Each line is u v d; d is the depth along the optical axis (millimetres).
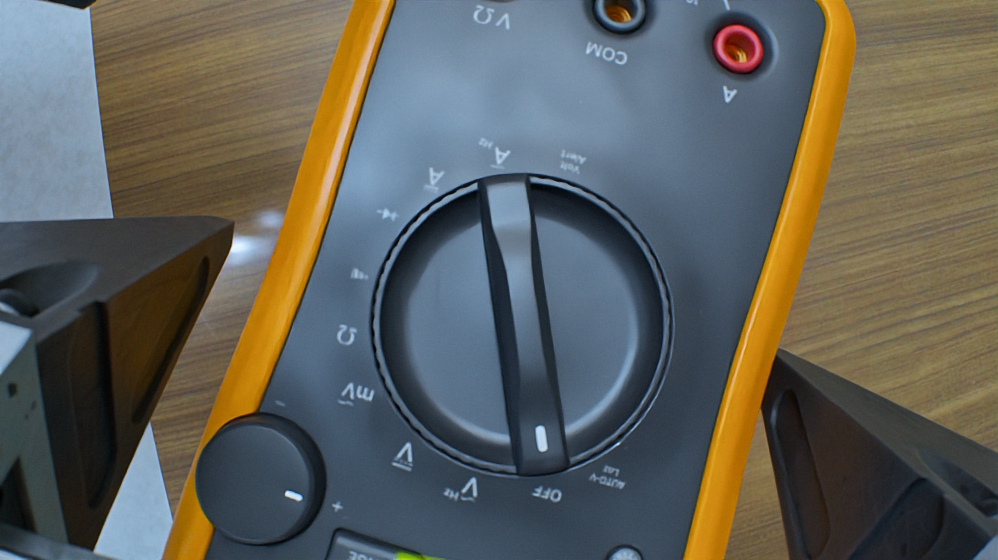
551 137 117
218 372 294
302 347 112
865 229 310
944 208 312
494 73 118
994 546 67
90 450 79
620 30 121
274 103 309
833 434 103
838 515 96
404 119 117
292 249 114
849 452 98
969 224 312
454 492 110
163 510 287
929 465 90
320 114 120
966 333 305
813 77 120
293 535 109
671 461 111
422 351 115
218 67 310
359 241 114
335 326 112
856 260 308
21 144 305
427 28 119
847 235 309
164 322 96
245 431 106
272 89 310
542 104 118
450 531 109
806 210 117
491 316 116
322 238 115
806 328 303
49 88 308
